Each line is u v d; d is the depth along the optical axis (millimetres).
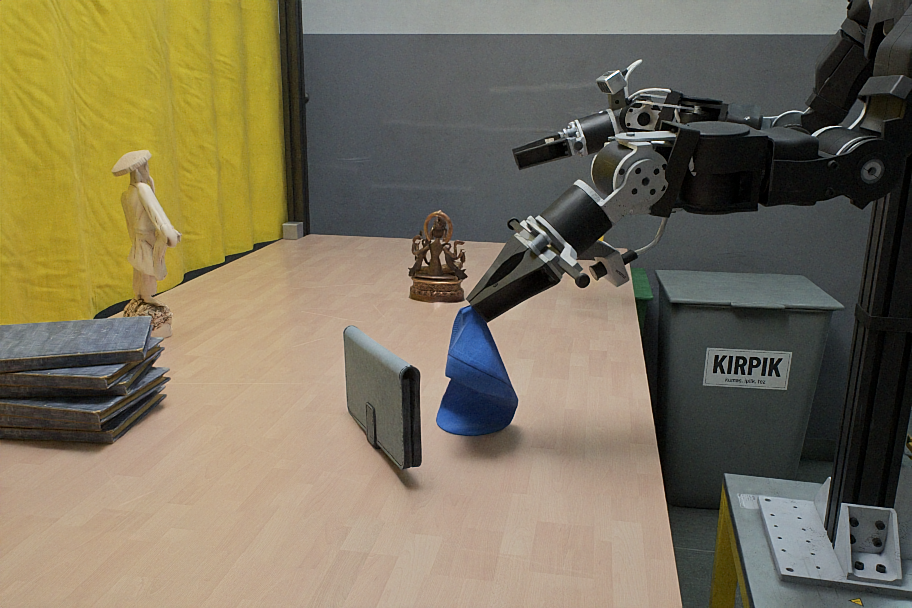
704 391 1954
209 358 1023
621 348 1086
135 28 1239
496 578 568
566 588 557
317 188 2399
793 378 1915
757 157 729
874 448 963
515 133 2253
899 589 930
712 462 2011
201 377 955
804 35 2059
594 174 764
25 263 1047
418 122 2294
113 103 1223
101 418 757
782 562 980
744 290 1970
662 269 2280
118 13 1209
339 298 1327
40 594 543
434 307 1279
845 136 748
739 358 1916
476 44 2209
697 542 1903
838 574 957
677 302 1881
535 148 1148
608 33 2141
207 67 1486
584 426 829
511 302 755
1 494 675
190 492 683
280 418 839
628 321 1215
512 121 2246
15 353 775
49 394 775
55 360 772
